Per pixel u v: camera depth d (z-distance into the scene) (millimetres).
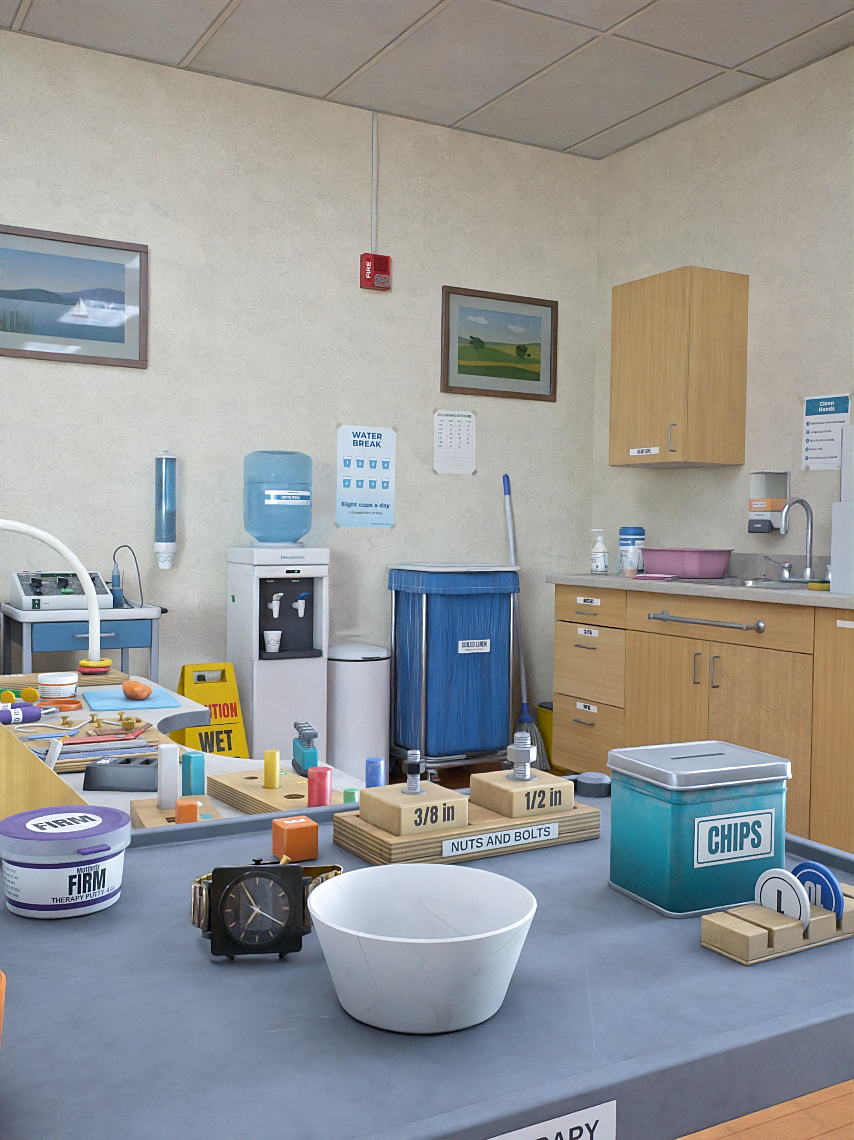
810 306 4190
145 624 3726
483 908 578
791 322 4270
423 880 593
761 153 4400
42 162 4060
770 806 689
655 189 4946
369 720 4432
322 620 4267
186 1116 436
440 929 585
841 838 3343
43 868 643
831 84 4101
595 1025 519
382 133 4731
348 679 4408
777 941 603
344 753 4421
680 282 4331
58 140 4085
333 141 4621
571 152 5191
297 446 4592
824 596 3343
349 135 4656
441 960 491
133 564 4277
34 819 684
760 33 3937
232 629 4321
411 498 4865
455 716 4525
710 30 3918
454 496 4973
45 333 4077
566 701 4545
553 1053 491
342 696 4415
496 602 4608
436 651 4477
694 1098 466
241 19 3878
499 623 4618
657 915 668
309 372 4606
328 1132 425
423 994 496
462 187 4934
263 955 598
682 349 4323
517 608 5008
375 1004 505
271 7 3785
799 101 4232
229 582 4348
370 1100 449
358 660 4405
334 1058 484
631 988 562
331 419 4663
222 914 585
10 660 3901
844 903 644
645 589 4053
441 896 590
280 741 4190
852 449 3902
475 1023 513
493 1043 500
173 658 4368
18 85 4010
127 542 4262
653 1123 455
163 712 1997
